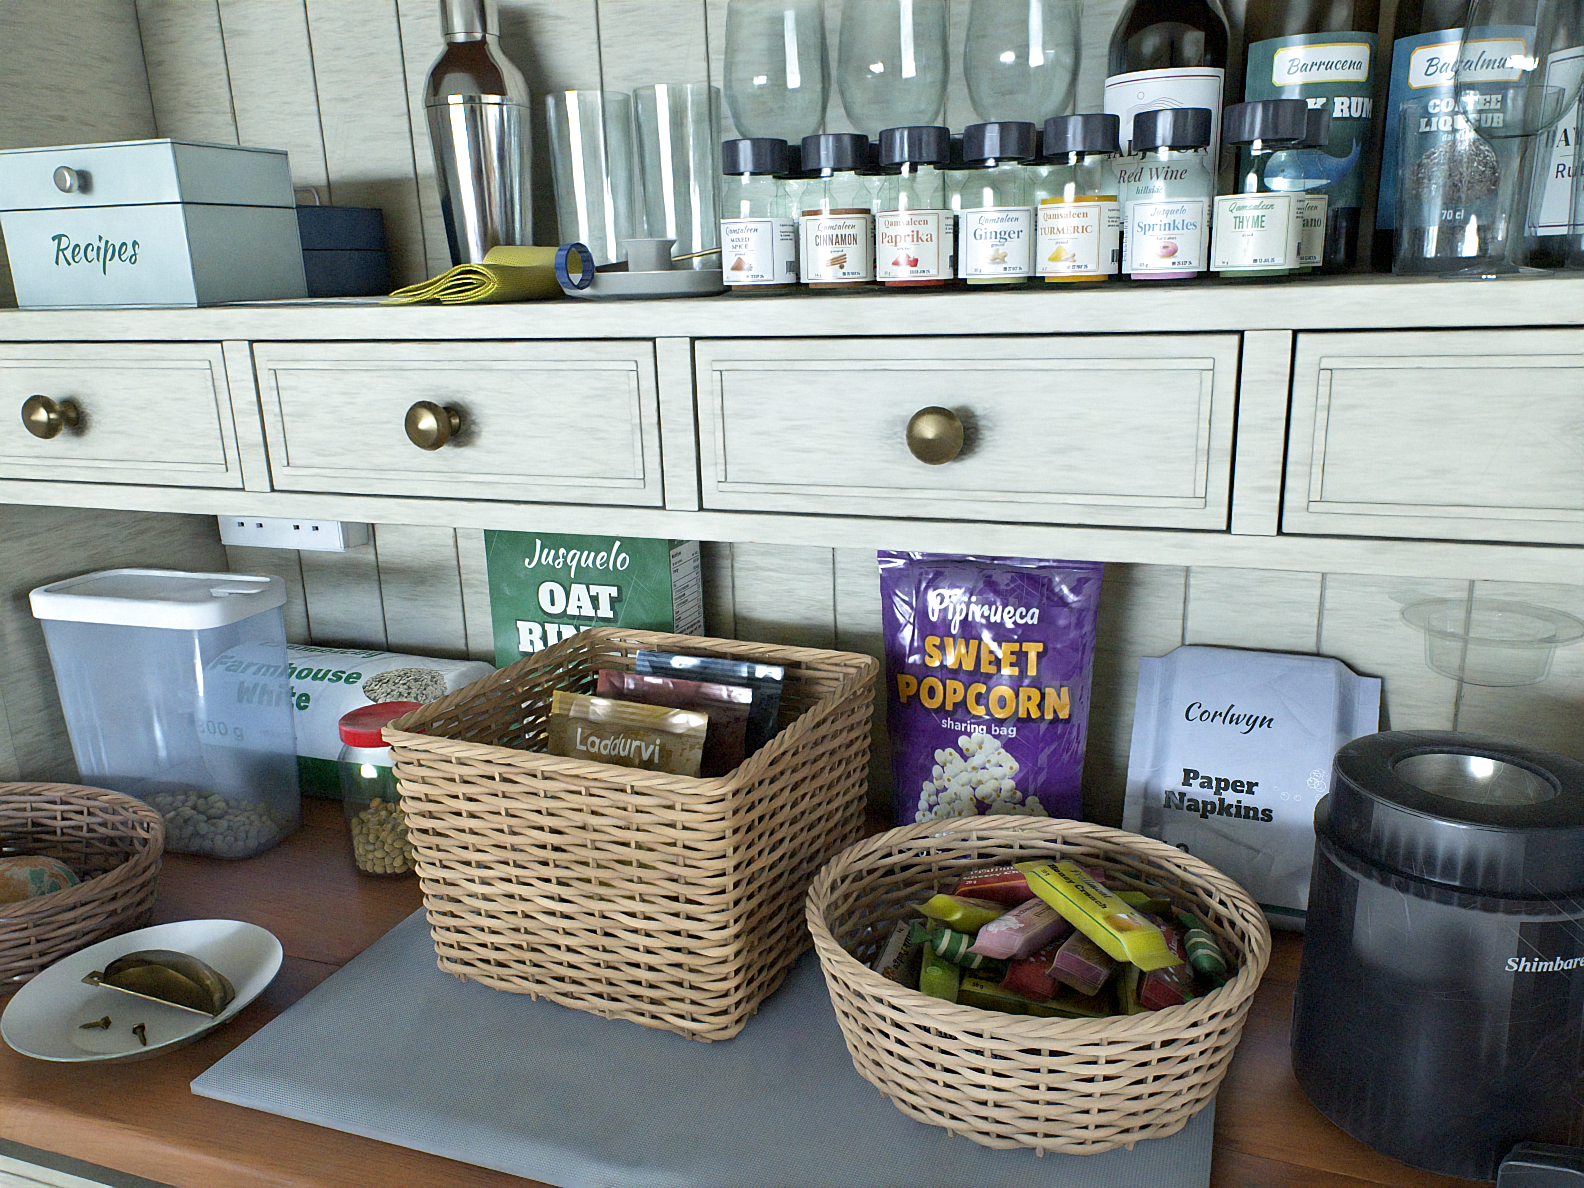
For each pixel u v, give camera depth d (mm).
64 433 911
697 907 711
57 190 902
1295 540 629
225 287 908
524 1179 656
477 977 812
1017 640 881
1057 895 712
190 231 877
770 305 695
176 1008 808
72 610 994
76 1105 730
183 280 884
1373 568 620
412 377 793
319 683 1106
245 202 920
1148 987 656
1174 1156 646
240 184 915
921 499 694
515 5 1004
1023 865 751
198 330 841
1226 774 881
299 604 1250
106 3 1107
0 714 1032
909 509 698
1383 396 600
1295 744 872
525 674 905
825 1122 678
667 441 739
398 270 1108
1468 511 598
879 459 697
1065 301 638
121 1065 765
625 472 756
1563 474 582
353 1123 691
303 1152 683
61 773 1113
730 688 851
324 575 1229
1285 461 795
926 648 910
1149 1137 649
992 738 895
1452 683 889
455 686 1076
